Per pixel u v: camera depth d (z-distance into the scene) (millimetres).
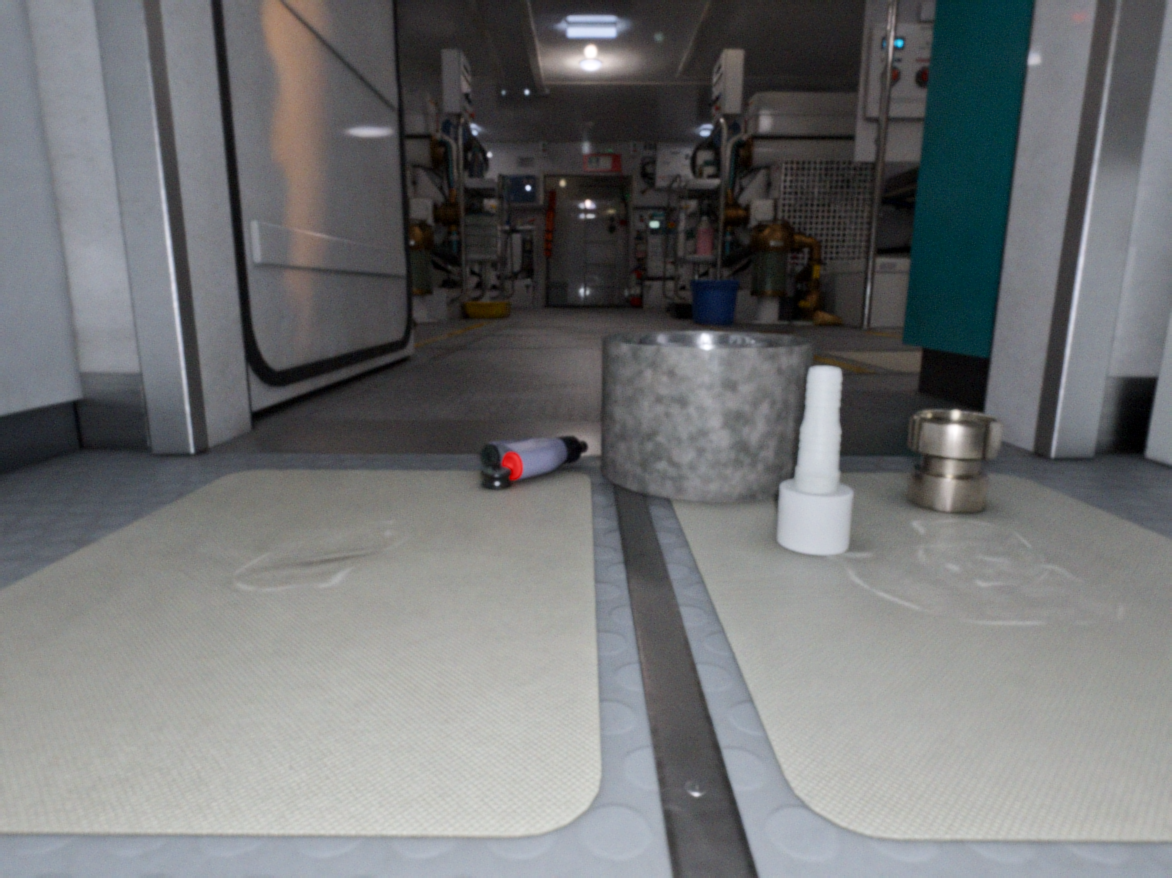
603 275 9725
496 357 1945
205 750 275
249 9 963
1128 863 224
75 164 743
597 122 7305
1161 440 748
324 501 601
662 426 603
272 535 517
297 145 1126
